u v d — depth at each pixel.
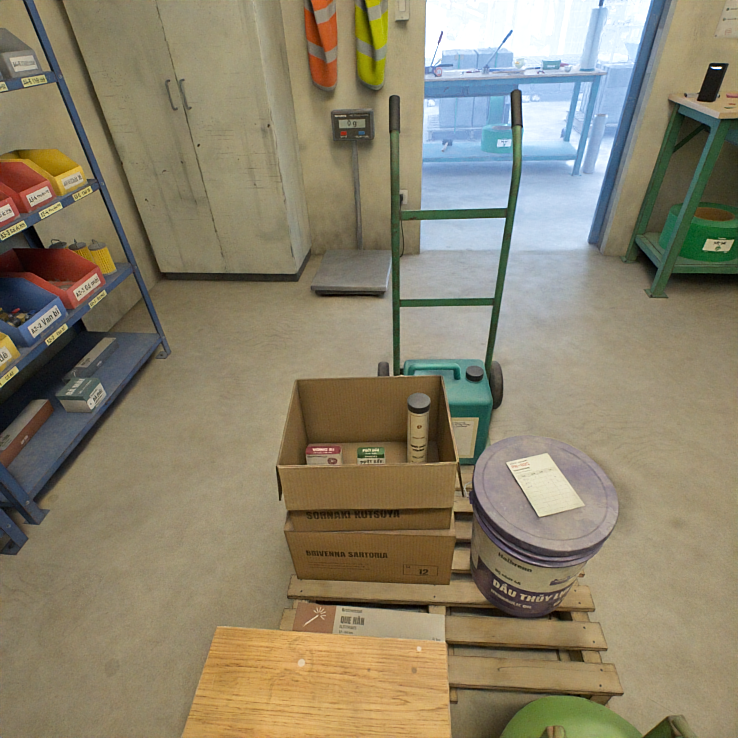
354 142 2.645
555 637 1.087
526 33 11.717
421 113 2.583
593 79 3.864
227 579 1.370
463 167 4.732
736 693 1.091
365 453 1.154
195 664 1.193
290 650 0.756
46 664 1.209
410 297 2.655
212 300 2.734
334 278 2.704
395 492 0.949
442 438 1.121
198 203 2.588
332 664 0.737
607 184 2.859
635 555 1.371
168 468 1.720
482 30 13.286
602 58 10.139
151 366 2.236
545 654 1.174
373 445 1.270
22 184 1.587
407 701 0.693
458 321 2.430
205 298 2.757
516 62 4.264
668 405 1.864
